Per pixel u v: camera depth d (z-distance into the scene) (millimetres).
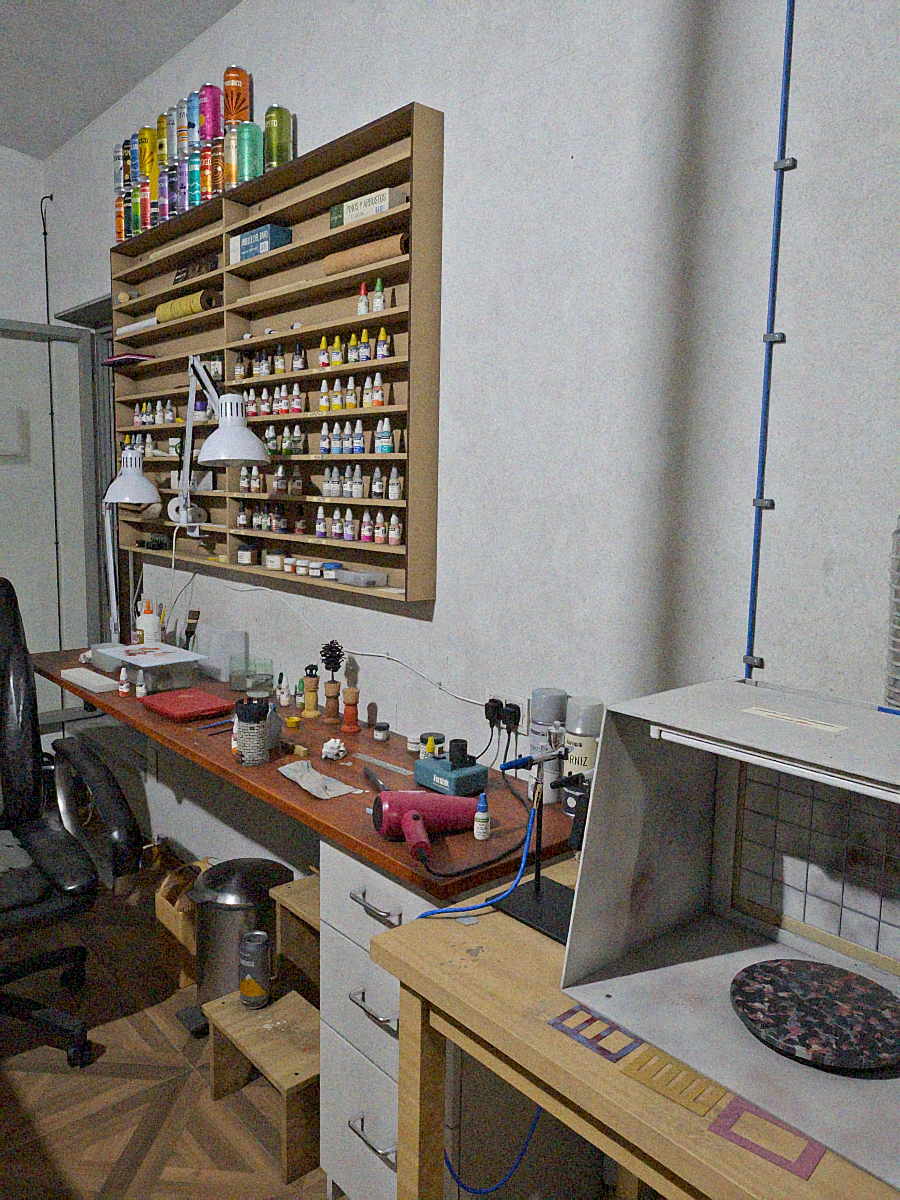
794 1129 819
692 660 1453
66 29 2601
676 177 1412
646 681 1525
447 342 1847
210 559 2576
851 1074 891
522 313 1682
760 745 884
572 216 1576
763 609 1351
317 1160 1803
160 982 2452
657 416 1471
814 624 1292
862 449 1223
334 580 2138
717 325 1376
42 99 3065
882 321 1191
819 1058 886
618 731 1047
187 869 3001
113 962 2547
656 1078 886
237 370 2390
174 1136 1883
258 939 1966
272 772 1777
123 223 2895
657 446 1475
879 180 1182
